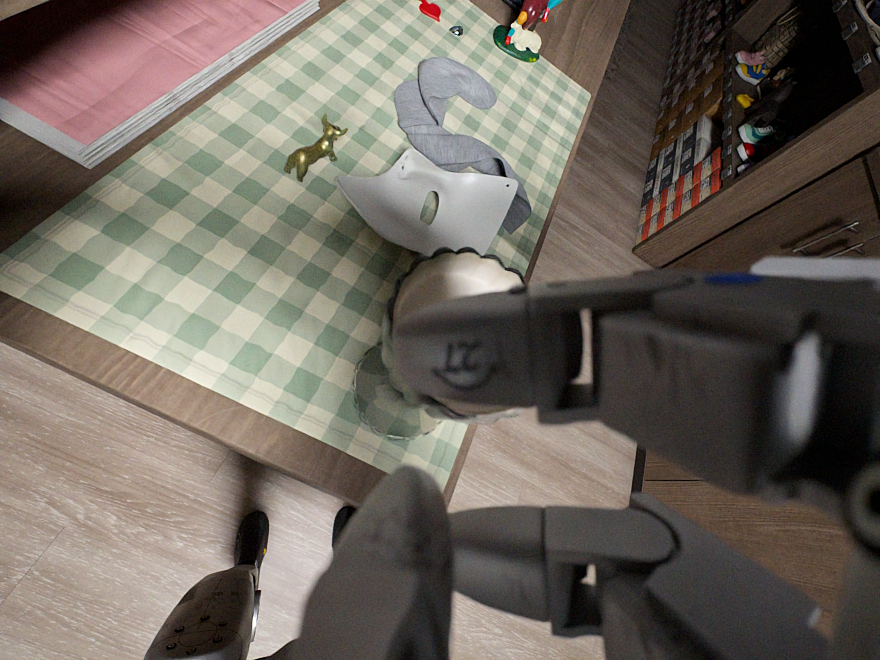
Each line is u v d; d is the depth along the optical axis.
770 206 1.557
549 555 0.082
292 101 0.387
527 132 0.523
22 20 0.295
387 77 0.454
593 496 1.391
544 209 0.479
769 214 1.499
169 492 0.934
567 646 1.167
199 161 0.326
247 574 0.535
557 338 0.072
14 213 0.262
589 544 0.082
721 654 0.060
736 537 1.016
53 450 0.881
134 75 0.315
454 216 0.409
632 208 2.160
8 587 0.782
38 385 0.911
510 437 1.346
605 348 0.060
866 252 1.098
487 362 0.070
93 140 0.284
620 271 1.916
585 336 1.662
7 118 0.274
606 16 0.769
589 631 0.087
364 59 0.450
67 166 0.286
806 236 1.300
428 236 0.382
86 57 0.305
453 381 0.074
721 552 0.076
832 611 0.788
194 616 0.409
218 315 0.288
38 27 0.298
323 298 0.325
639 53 2.969
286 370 0.293
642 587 0.074
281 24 0.407
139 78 0.316
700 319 0.051
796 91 2.163
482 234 0.406
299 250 0.332
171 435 0.976
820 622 0.795
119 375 0.253
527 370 0.069
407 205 0.391
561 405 0.073
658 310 0.056
